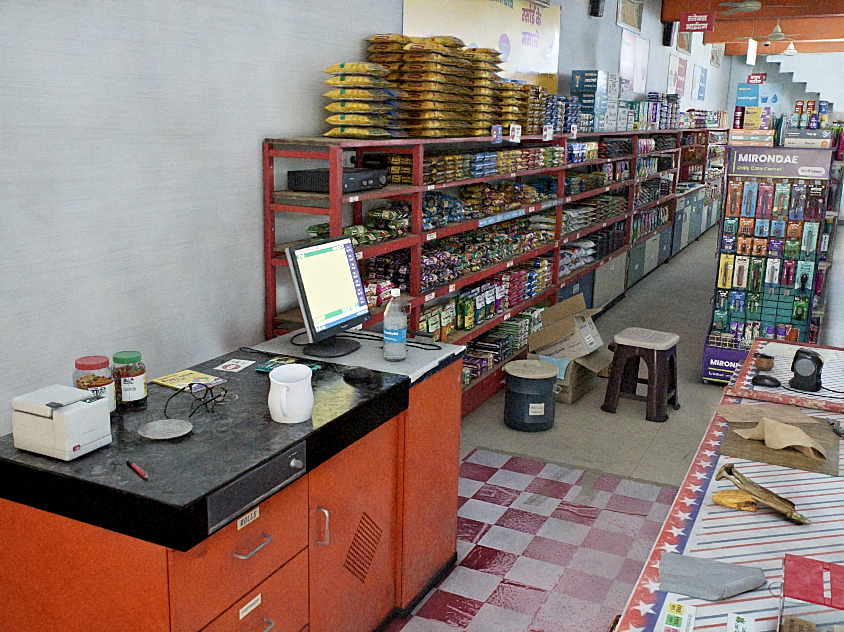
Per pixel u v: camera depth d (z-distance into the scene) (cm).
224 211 345.5
